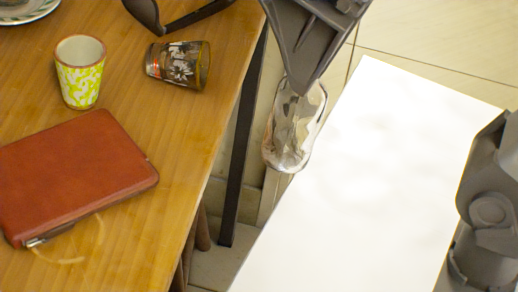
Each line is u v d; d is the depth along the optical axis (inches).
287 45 25.67
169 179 31.11
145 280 28.04
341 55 83.25
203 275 64.13
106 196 29.53
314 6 24.03
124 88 34.02
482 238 28.03
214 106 33.92
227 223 64.32
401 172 34.33
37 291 27.20
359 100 36.90
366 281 30.50
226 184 65.33
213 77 35.04
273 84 58.42
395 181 33.96
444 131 36.24
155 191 30.66
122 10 37.30
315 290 30.00
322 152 34.56
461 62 84.92
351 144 35.06
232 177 60.96
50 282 27.50
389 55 84.14
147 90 34.09
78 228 29.13
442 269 30.73
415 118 36.56
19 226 28.19
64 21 36.38
